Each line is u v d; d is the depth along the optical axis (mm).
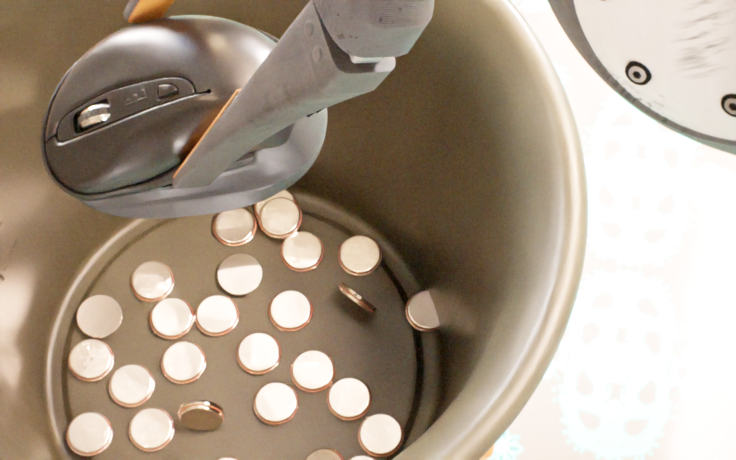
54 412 970
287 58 545
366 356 976
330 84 528
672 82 342
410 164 927
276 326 982
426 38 834
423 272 985
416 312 982
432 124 880
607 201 1018
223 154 603
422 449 729
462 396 749
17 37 841
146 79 630
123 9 868
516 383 728
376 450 951
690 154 1029
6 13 826
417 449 732
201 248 1003
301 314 982
